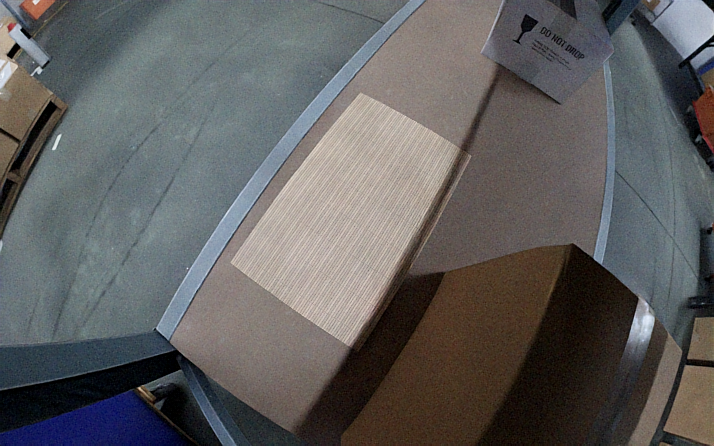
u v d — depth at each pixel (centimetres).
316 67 93.4
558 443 13.4
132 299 73.7
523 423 14.3
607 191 50.4
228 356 42.9
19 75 57.9
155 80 94.8
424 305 45.0
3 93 53.6
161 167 84.3
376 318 44.3
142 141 87.2
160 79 94.7
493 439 14.1
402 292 45.5
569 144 53.1
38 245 77.7
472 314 27.5
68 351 22.0
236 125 87.5
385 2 105.0
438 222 48.3
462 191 49.8
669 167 87.8
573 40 38.6
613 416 13.2
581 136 53.9
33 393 16.3
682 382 56.8
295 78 92.2
